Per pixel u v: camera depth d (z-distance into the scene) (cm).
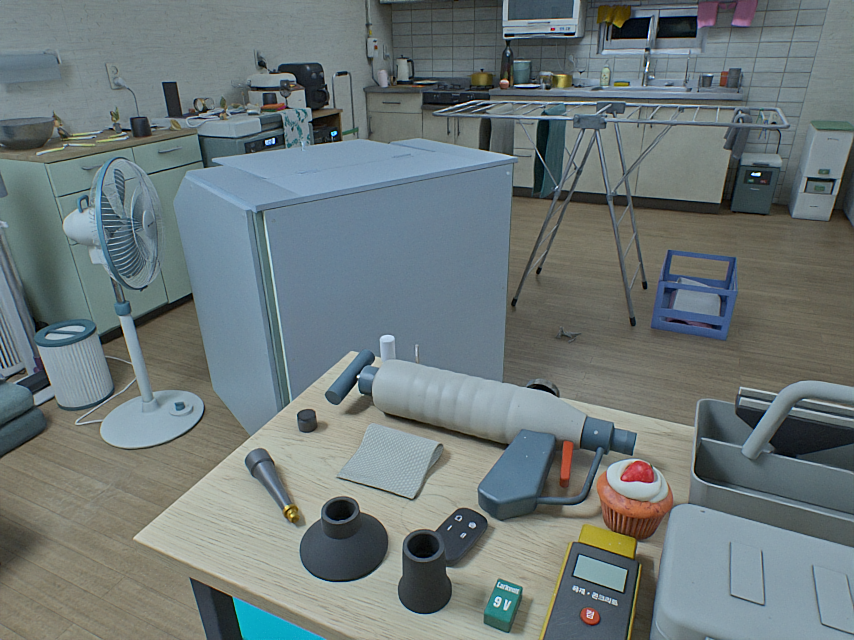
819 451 69.4
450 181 166.3
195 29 335.5
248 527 63.4
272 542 61.4
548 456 66.4
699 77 407.9
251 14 372.6
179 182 286.7
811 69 414.5
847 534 55.4
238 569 58.4
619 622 49.4
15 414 199.2
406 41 529.9
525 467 65.2
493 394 72.7
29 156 230.0
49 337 216.1
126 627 139.4
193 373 244.7
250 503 66.6
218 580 58.0
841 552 50.1
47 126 243.3
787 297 300.1
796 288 310.1
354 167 170.2
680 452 73.0
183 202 178.6
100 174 165.6
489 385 73.9
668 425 78.0
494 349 204.7
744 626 44.1
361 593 55.6
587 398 221.8
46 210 239.8
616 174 447.9
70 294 257.6
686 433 76.4
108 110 295.9
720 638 43.7
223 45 356.2
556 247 377.0
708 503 60.5
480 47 504.6
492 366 207.3
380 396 78.0
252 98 366.0
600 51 474.5
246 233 139.9
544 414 69.7
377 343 171.1
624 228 409.8
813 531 56.8
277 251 141.5
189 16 330.2
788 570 48.5
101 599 146.5
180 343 269.1
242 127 292.2
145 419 208.4
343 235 151.2
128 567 155.2
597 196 466.7
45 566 156.1
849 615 44.5
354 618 53.2
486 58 506.2
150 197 186.1
